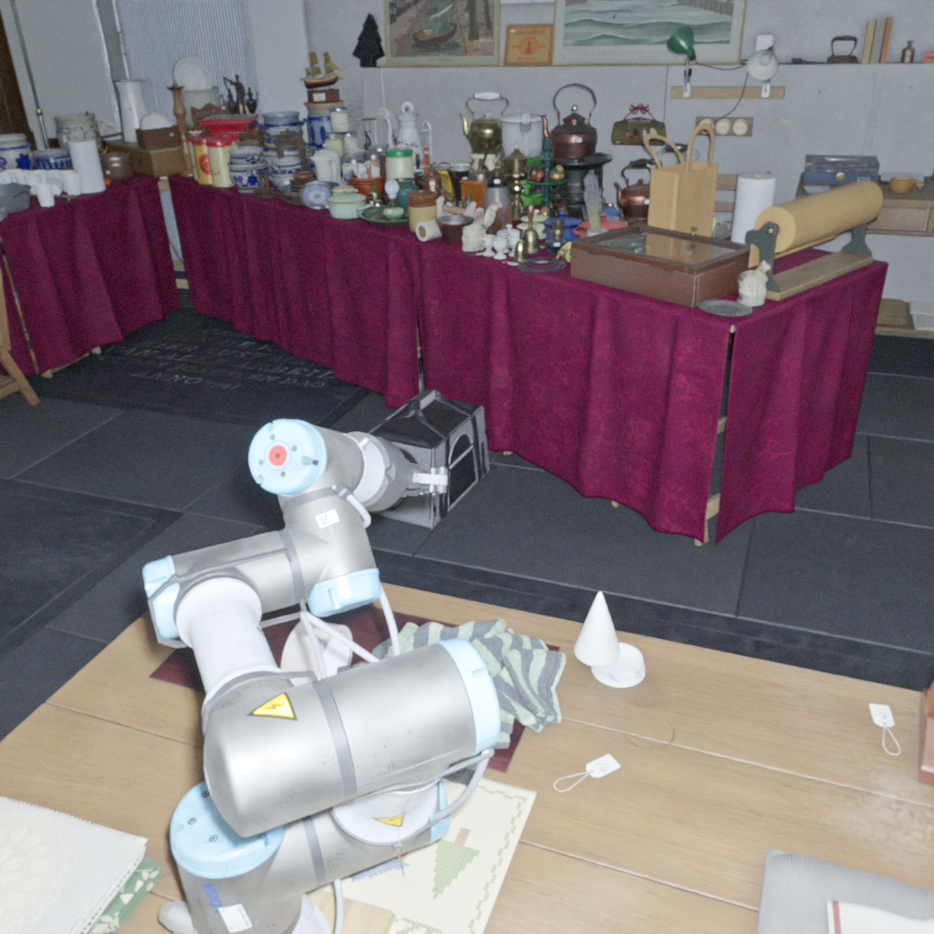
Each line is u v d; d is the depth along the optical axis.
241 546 0.710
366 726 0.525
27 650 2.435
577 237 3.090
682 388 2.514
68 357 4.207
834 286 2.618
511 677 1.071
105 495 3.195
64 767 1.044
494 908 0.865
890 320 3.926
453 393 3.363
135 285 4.594
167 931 0.855
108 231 4.346
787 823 0.942
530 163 3.545
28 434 3.677
